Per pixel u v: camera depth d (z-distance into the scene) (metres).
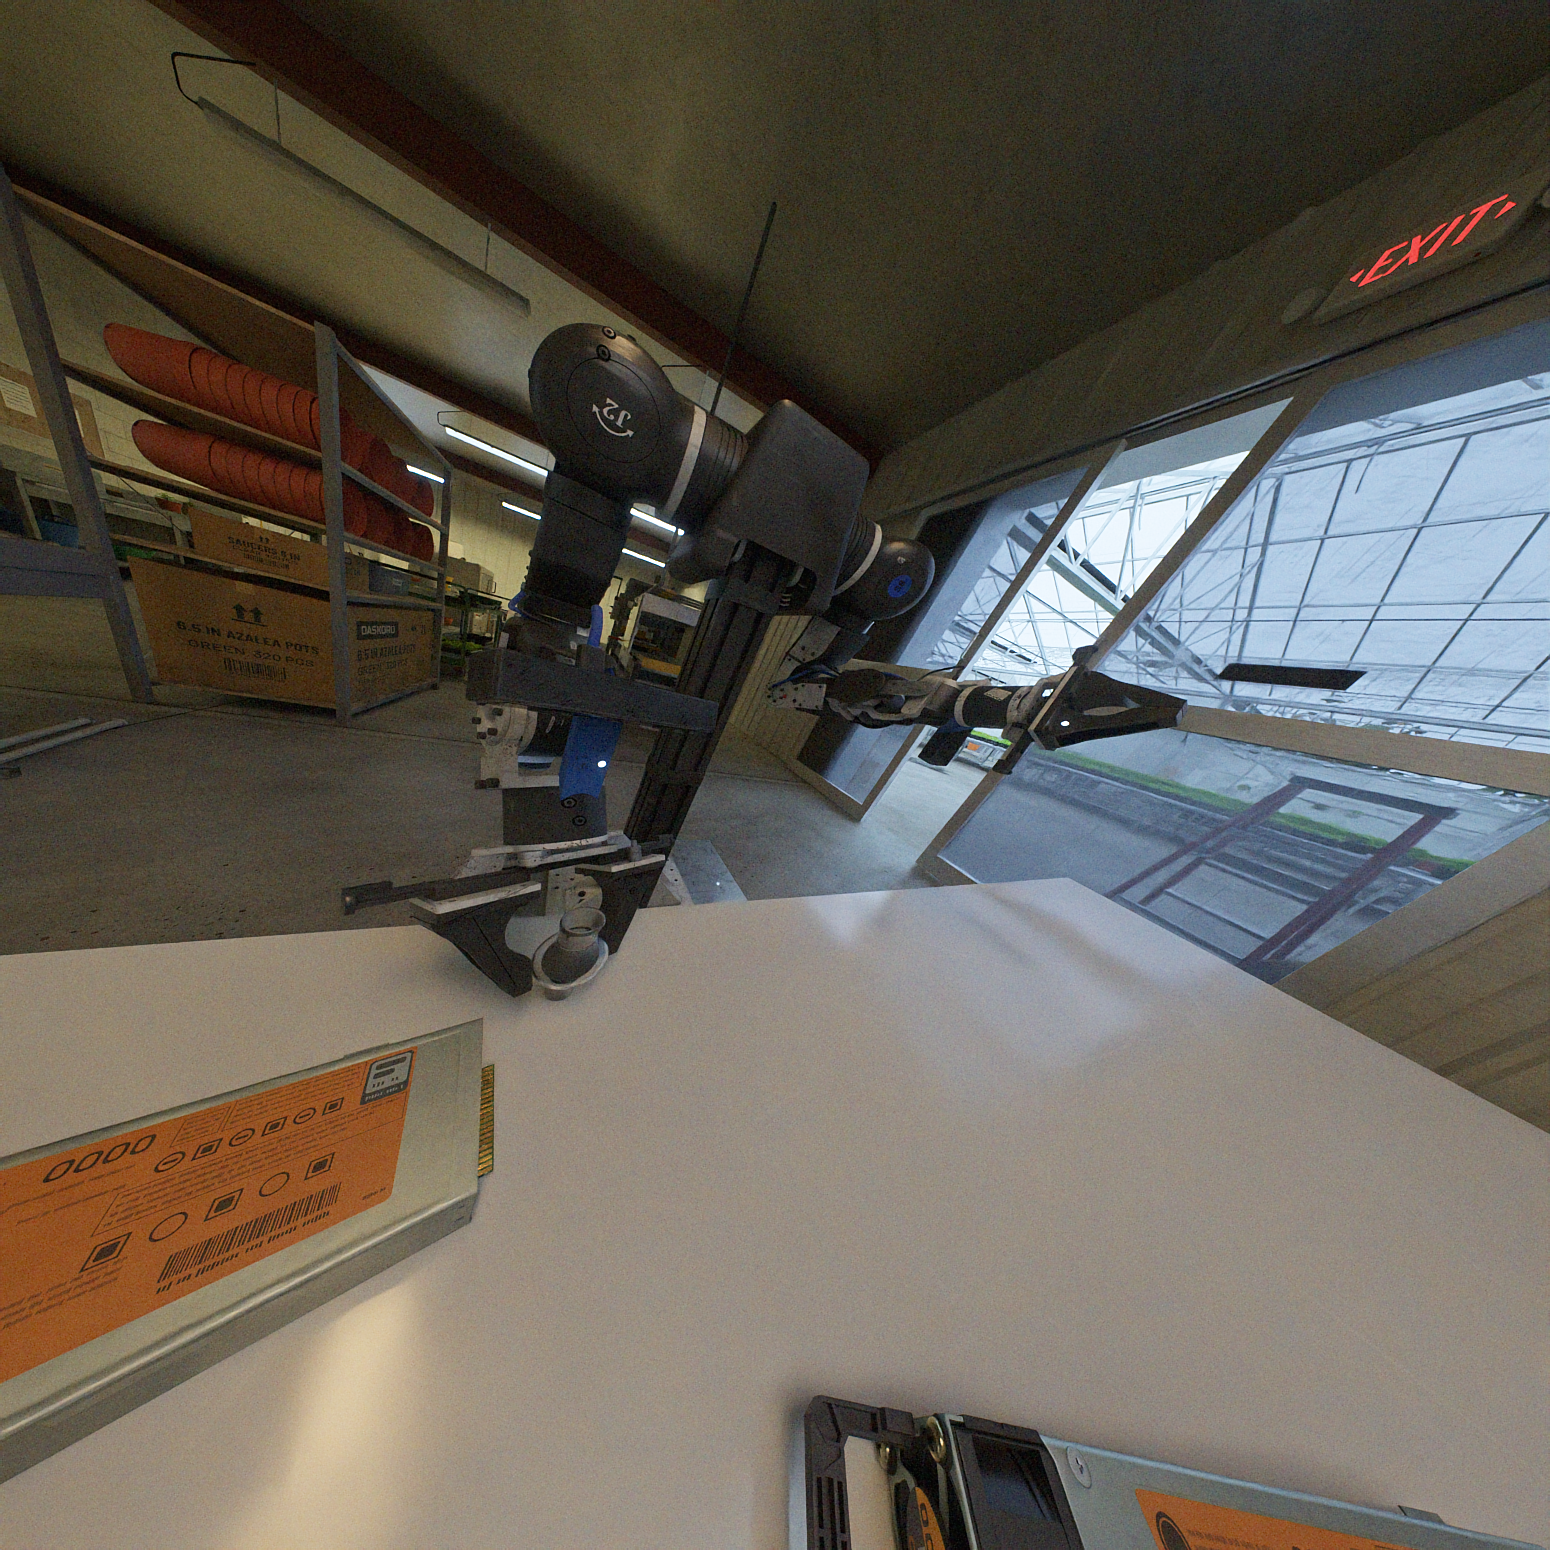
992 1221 0.172
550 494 0.284
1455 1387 0.160
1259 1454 0.130
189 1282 0.092
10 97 2.213
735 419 3.284
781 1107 0.194
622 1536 0.092
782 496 0.305
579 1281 0.126
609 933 0.230
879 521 3.003
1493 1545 0.106
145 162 2.392
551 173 1.828
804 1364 0.123
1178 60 1.100
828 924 0.356
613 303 2.234
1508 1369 0.171
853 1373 0.123
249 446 1.325
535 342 3.027
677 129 1.547
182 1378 0.094
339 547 1.425
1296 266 1.306
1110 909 0.594
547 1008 0.210
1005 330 1.958
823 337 2.284
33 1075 0.137
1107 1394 0.133
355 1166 0.117
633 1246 0.137
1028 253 1.626
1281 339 1.295
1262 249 1.390
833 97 1.349
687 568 0.339
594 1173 0.152
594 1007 0.218
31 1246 0.091
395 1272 0.119
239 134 1.616
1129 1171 0.210
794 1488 0.103
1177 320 1.562
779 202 1.692
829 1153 0.180
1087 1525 0.093
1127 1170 0.211
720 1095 0.192
